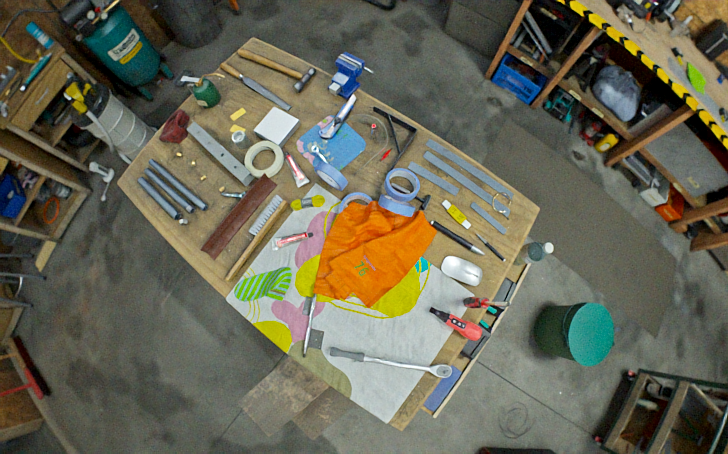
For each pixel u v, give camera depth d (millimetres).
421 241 758
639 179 1584
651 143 1343
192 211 784
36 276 1427
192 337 1443
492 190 795
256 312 716
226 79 906
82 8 1070
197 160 828
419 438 1307
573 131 1756
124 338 1428
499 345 1424
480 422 1319
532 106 1771
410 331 703
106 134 1251
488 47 1818
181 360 1408
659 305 1431
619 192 1641
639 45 924
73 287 1500
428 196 778
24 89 968
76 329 1428
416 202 787
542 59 1517
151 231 1596
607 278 1494
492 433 1299
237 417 1335
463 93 1818
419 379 672
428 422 1329
